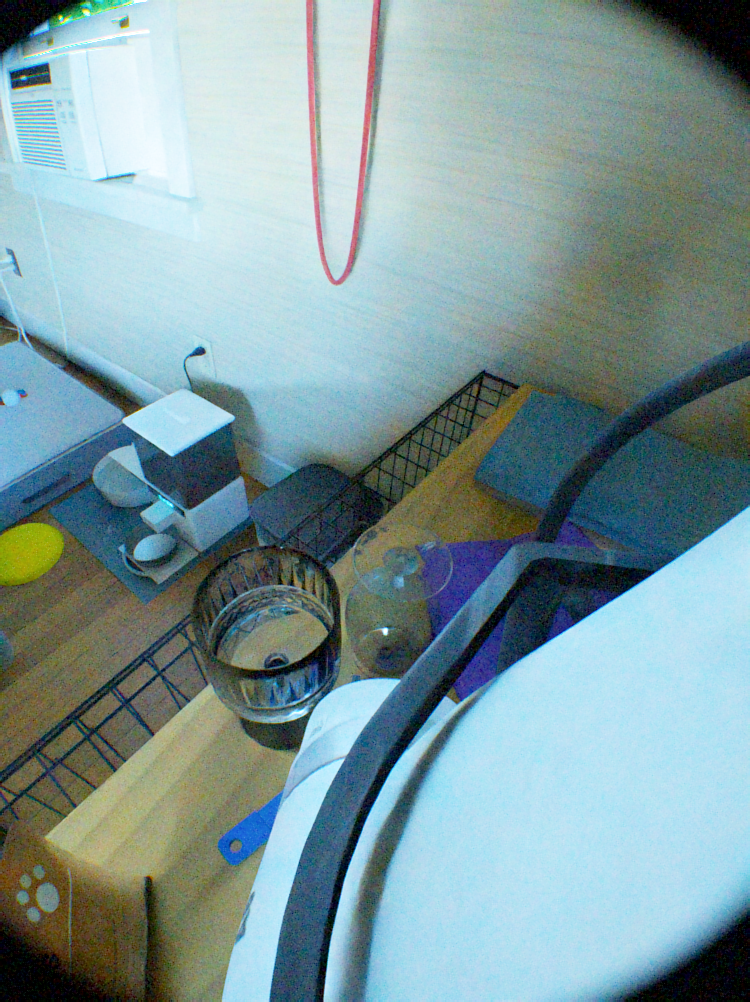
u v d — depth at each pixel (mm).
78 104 965
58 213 1415
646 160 524
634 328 643
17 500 1315
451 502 555
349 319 949
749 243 504
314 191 782
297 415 1225
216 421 1129
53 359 1978
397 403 993
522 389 732
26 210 1540
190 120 903
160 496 1234
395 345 915
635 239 581
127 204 1153
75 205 1302
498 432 653
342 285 913
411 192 729
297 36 680
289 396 1202
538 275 685
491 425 663
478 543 509
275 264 988
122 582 1225
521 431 603
